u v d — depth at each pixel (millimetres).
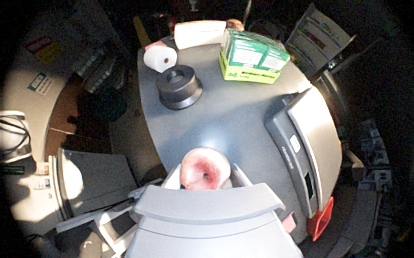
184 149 132
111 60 497
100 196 216
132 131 934
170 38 206
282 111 126
